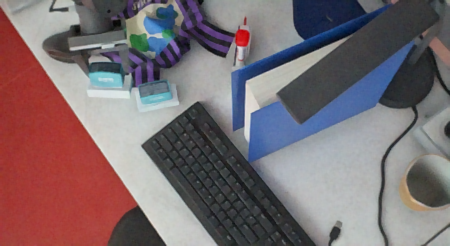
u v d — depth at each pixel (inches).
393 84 52.14
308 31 54.36
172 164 50.53
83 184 86.88
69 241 84.75
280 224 49.10
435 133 49.66
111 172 87.33
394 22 37.65
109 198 86.33
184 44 52.50
